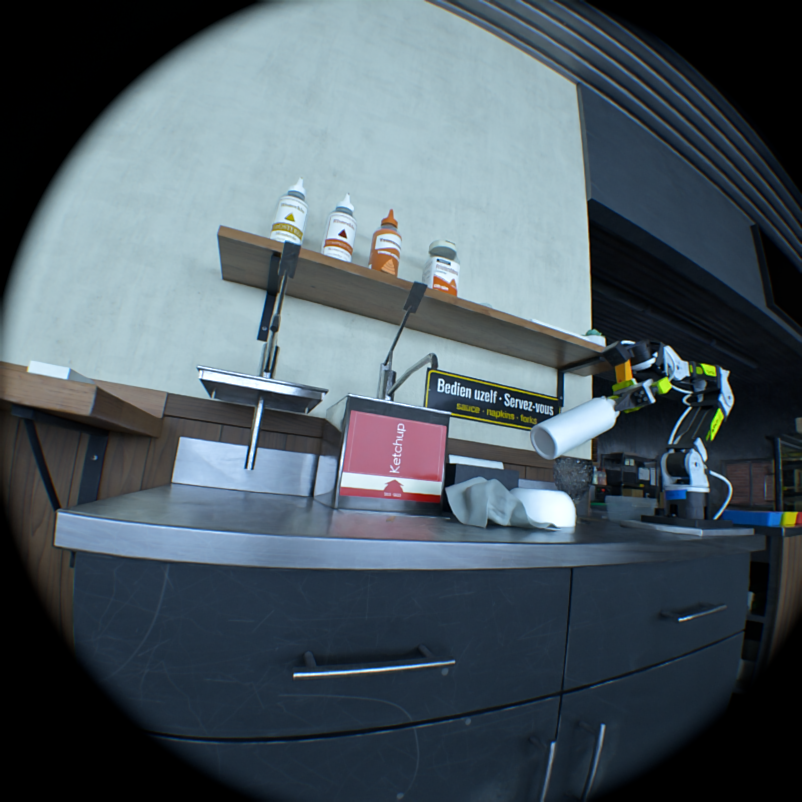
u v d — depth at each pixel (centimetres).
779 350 418.7
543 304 129.0
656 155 180.7
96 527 28.1
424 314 95.6
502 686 44.6
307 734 34.6
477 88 134.3
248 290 88.7
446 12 136.6
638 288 339.6
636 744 53.2
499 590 46.5
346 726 36.3
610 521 100.8
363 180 106.6
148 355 77.5
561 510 72.3
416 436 71.9
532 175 138.0
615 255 296.9
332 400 93.4
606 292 340.7
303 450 88.7
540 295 129.1
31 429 43.9
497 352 117.4
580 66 154.9
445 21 134.9
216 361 83.5
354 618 38.7
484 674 43.9
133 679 29.1
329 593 38.1
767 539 145.6
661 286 330.4
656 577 59.4
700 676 62.3
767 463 759.0
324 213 100.0
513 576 47.6
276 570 36.3
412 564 39.2
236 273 83.0
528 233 131.6
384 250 90.5
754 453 543.3
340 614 38.2
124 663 29.1
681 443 83.8
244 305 87.9
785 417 507.8
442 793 39.0
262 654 34.4
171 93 85.9
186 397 78.8
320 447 90.5
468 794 40.3
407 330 105.3
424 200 114.6
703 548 61.6
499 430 113.3
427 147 118.7
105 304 74.9
